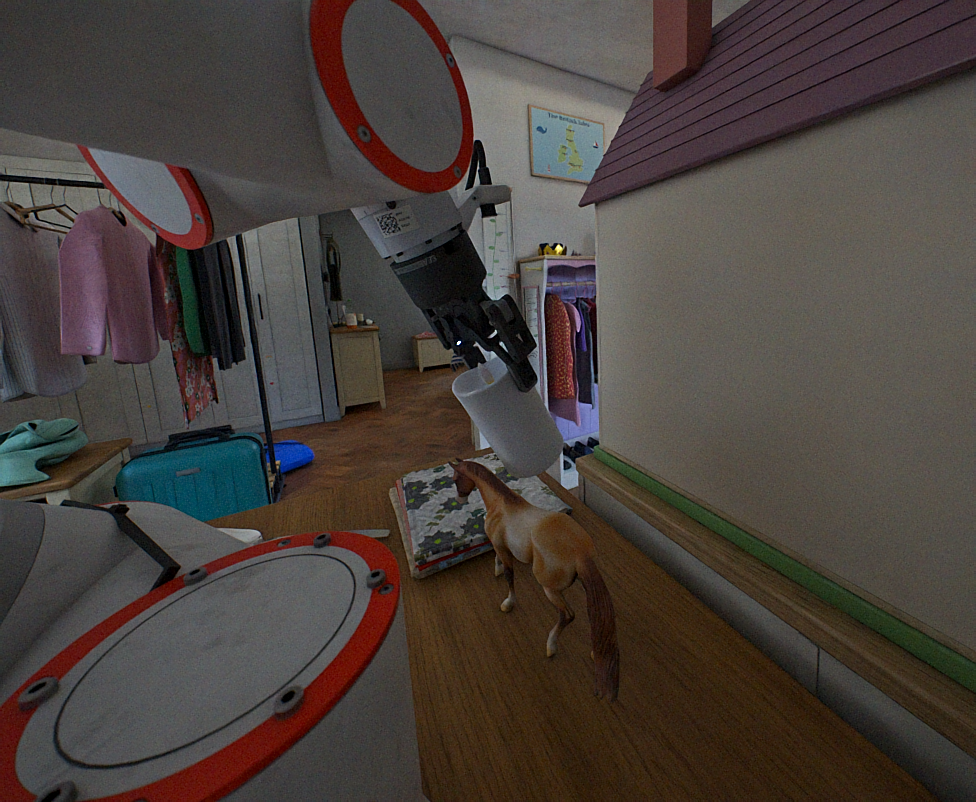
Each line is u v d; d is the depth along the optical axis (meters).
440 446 2.573
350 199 0.171
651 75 0.610
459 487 0.405
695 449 0.455
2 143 2.117
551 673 0.323
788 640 0.346
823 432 0.330
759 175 0.355
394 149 0.146
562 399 2.004
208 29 0.100
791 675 0.347
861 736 0.271
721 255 0.398
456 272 0.317
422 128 0.158
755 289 0.370
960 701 0.256
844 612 0.327
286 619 0.144
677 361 0.465
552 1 1.618
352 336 3.284
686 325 0.447
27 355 1.321
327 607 0.149
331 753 0.116
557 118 2.125
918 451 0.276
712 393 0.425
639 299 0.512
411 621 0.379
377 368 3.413
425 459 2.379
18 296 1.317
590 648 0.344
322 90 0.124
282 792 0.105
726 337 0.403
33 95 0.087
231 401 2.810
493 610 0.388
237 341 1.875
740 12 0.477
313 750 0.111
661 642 0.347
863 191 0.288
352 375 3.321
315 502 0.604
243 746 0.103
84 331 1.351
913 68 0.248
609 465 0.605
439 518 0.502
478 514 0.508
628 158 0.523
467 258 0.324
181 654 0.131
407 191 0.160
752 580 0.370
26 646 0.148
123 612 0.150
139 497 1.227
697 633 0.355
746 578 0.375
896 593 0.296
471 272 0.327
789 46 0.364
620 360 0.560
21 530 0.163
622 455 0.579
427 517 0.505
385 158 0.142
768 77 0.366
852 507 0.316
